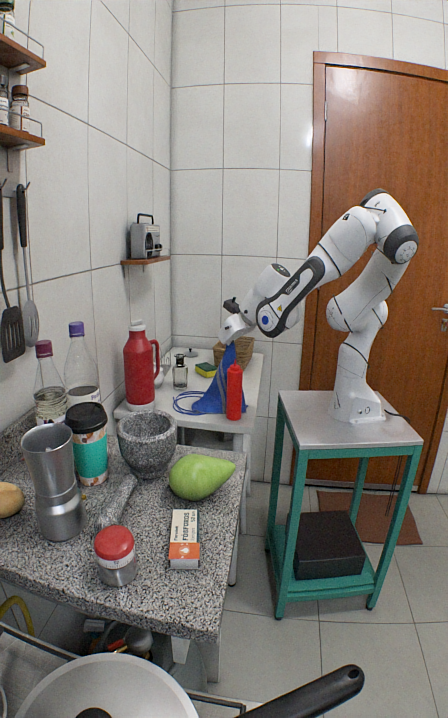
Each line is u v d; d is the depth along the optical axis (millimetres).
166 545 543
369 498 1993
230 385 1194
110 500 635
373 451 1075
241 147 1654
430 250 1612
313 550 1340
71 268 946
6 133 536
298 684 1063
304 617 1324
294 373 1948
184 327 1991
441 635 1149
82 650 1050
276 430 1466
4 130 528
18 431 731
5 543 510
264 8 1407
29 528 549
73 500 541
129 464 683
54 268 863
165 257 1448
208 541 554
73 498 543
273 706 262
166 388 1474
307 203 1677
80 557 506
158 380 1445
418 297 1694
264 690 1051
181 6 1467
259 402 2037
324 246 888
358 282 1047
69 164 867
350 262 881
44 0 616
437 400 1826
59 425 558
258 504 1996
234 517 606
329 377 1917
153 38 1301
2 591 682
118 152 1148
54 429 559
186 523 562
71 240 929
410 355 1790
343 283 1758
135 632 767
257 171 1676
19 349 707
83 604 445
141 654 746
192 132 1672
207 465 631
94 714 212
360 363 1138
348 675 281
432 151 1464
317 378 1932
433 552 1566
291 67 1484
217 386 1310
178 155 1720
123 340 1353
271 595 1435
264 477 2176
